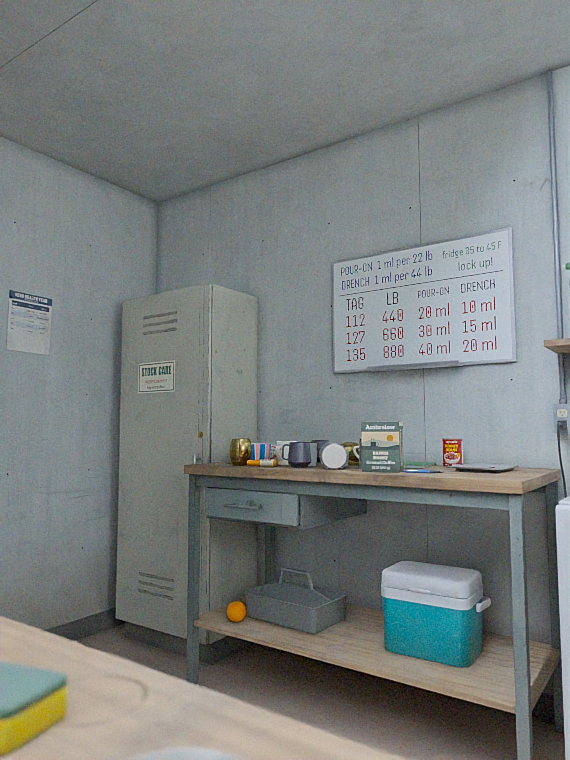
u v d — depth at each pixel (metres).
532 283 2.142
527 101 2.196
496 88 2.258
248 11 1.837
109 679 0.517
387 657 1.899
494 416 2.190
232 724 0.437
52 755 0.397
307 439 2.676
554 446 2.061
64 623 2.763
